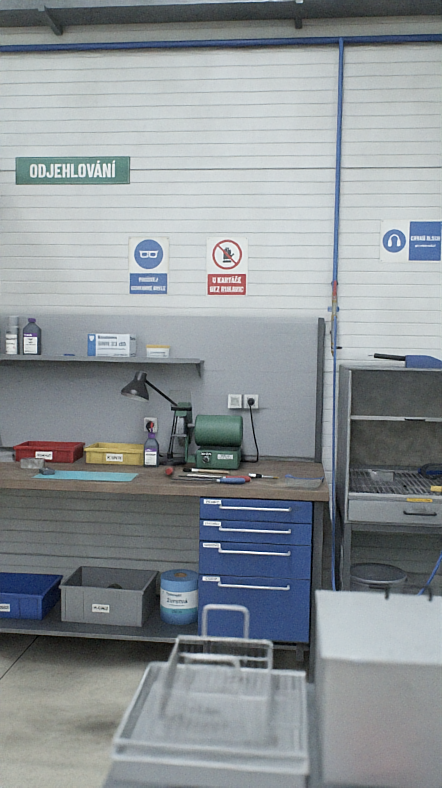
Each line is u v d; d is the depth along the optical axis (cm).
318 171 346.1
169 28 349.3
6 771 242.2
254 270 352.5
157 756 143.7
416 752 133.8
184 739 150.1
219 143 350.3
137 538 367.3
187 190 353.2
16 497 372.6
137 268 358.1
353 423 347.7
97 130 356.0
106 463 336.5
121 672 316.5
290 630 286.6
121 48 348.9
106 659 329.3
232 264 353.1
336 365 351.1
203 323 356.6
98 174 357.1
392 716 133.8
